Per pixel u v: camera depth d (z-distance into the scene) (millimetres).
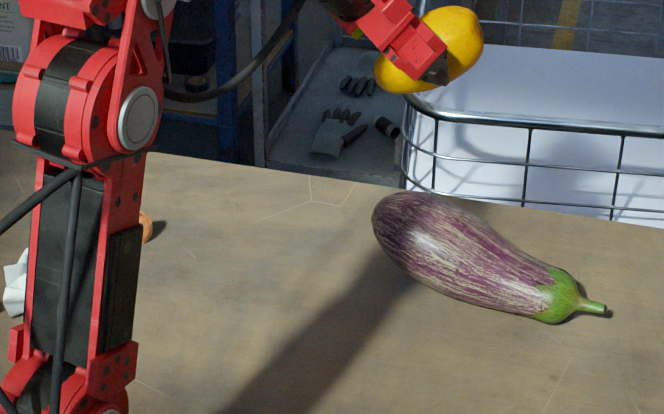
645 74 2089
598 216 1706
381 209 1243
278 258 1320
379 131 2749
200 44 2880
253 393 1135
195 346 1193
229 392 1136
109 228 768
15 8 2873
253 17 2415
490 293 1207
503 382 1148
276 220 1383
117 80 726
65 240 727
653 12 3801
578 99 2005
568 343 1196
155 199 1420
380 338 1205
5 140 1539
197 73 2947
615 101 2001
